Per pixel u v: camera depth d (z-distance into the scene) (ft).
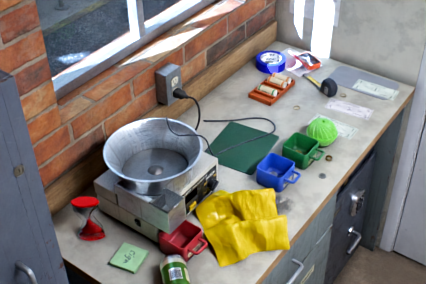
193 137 5.450
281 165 5.988
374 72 7.506
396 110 6.827
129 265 5.114
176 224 5.103
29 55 4.789
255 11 7.514
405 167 7.981
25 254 4.264
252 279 5.016
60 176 5.624
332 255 7.860
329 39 7.660
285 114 6.806
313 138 6.137
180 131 5.562
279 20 7.987
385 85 7.215
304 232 5.620
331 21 7.499
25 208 4.095
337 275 8.521
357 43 7.437
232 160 6.187
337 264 8.276
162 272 4.895
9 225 4.025
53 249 4.504
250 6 7.368
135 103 6.171
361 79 7.326
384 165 8.017
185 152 5.528
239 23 7.299
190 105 6.919
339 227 7.632
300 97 7.061
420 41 6.903
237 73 7.492
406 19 6.867
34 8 4.658
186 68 6.708
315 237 5.983
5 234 4.024
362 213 8.401
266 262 5.154
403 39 7.023
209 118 6.774
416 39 6.921
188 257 5.147
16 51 4.667
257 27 7.705
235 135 6.508
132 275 5.073
